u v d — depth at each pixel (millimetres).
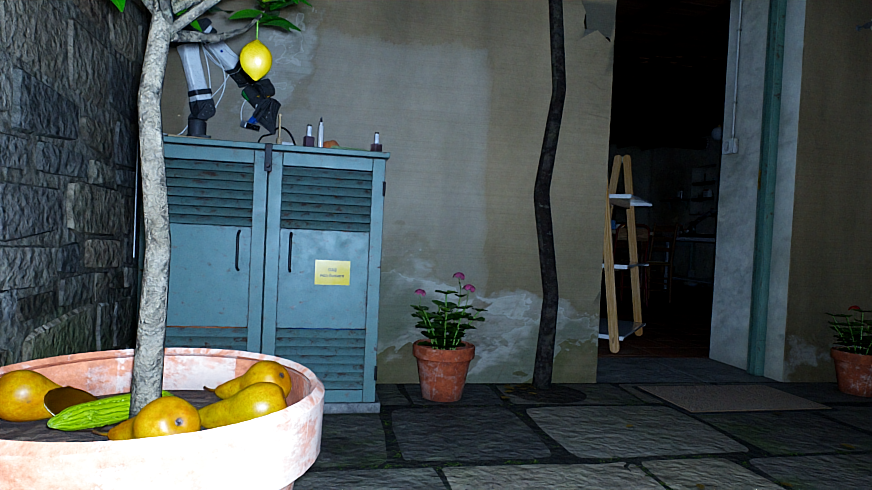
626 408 2325
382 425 1986
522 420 2112
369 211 2080
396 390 2428
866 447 1995
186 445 630
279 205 2013
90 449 596
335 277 2063
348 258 2070
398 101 2501
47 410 830
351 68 2458
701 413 2296
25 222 1357
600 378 2819
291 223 2033
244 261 2003
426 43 2515
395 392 2397
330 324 2066
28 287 1389
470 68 2556
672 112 7349
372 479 1551
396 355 2535
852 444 2018
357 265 2077
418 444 1823
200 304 1980
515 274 2627
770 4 3033
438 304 2518
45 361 936
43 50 1418
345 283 2070
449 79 2540
